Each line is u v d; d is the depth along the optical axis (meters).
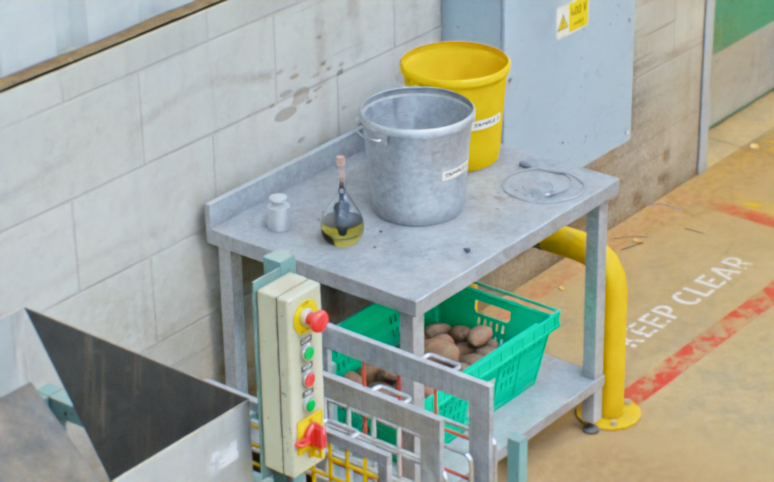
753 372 5.891
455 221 5.128
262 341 3.786
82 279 4.882
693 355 5.980
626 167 6.664
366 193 5.275
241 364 5.270
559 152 5.949
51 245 4.776
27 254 4.725
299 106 5.331
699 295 6.294
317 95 5.375
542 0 5.686
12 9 4.585
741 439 5.586
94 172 4.823
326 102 5.411
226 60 5.073
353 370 5.460
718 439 5.587
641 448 5.552
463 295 5.632
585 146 6.048
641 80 6.597
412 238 5.051
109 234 4.914
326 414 4.402
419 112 5.228
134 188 4.939
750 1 7.336
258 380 3.823
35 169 4.676
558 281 6.383
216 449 3.848
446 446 4.411
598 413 5.601
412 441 4.959
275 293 3.737
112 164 4.861
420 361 4.396
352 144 5.463
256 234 5.083
